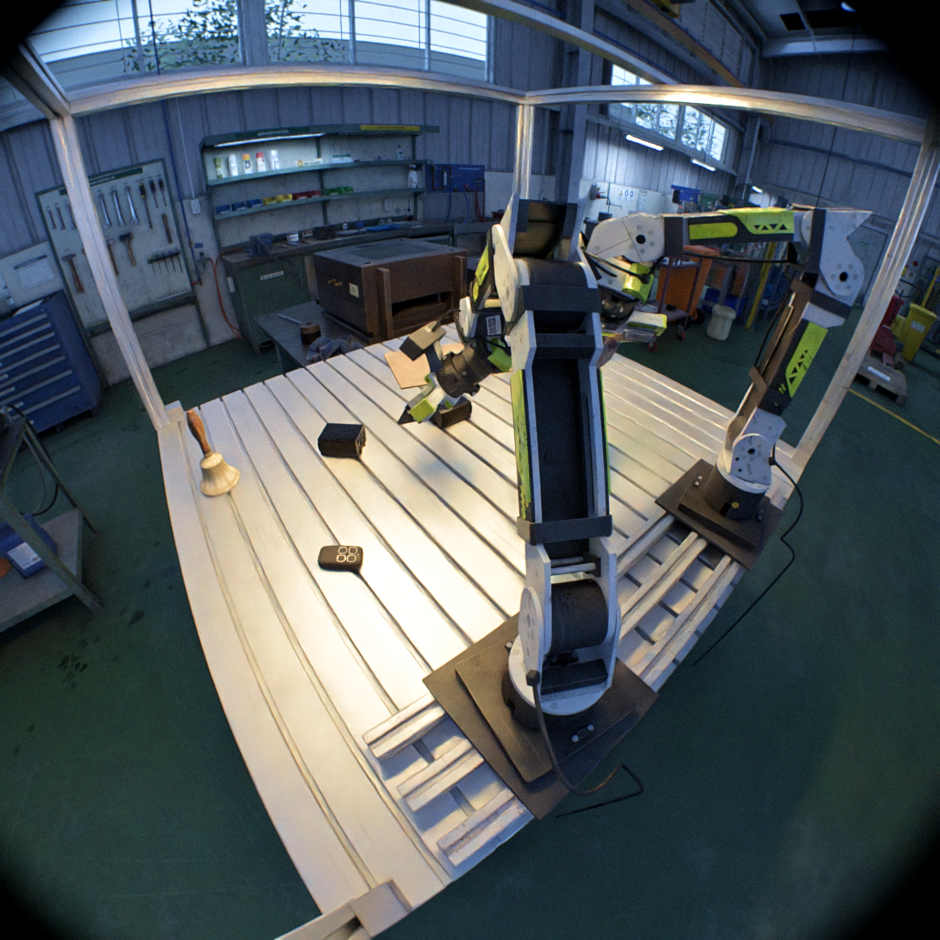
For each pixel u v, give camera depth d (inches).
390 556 22.54
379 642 18.55
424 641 18.65
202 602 19.62
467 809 13.22
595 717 13.86
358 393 36.28
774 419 17.72
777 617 54.10
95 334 105.58
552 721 12.57
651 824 34.67
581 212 10.85
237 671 16.87
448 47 119.14
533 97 34.29
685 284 144.01
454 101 140.19
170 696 45.10
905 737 34.73
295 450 29.89
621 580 21.16
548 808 11.79
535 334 10.91
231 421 34.07
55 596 46.78
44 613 51.59
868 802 30.02
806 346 14.74
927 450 93.23
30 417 87.02
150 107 81.60
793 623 52.86
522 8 14.77
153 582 59.30
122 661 47.81
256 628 18.73
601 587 11.90
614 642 11.58
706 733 42.15
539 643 11.25
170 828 32.25
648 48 171.59
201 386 113.00
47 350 81.91
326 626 19.09
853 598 54.79
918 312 153.84
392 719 14.68
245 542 23.37
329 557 21.77
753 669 48.03
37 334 78.64
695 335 150.34
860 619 51.36
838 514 71.33
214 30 74.97
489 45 127.97
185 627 53.61
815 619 52.81
